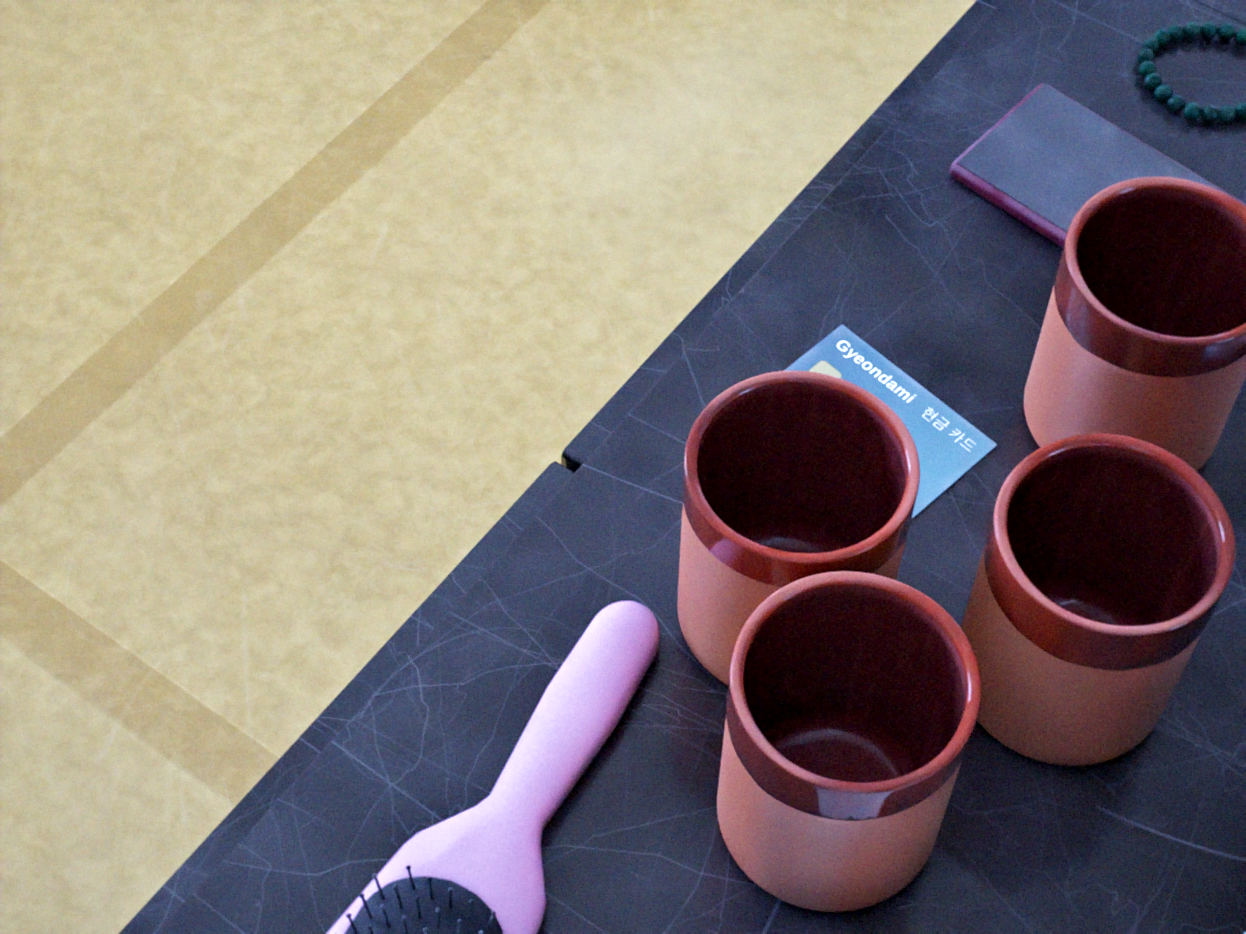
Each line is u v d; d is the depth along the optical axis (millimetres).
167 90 1624
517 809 742
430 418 1451
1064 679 721
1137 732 760
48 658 1339
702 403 866
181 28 1662
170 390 1461
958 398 870
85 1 1677
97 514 1402
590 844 754
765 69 1648
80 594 1366
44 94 1619
